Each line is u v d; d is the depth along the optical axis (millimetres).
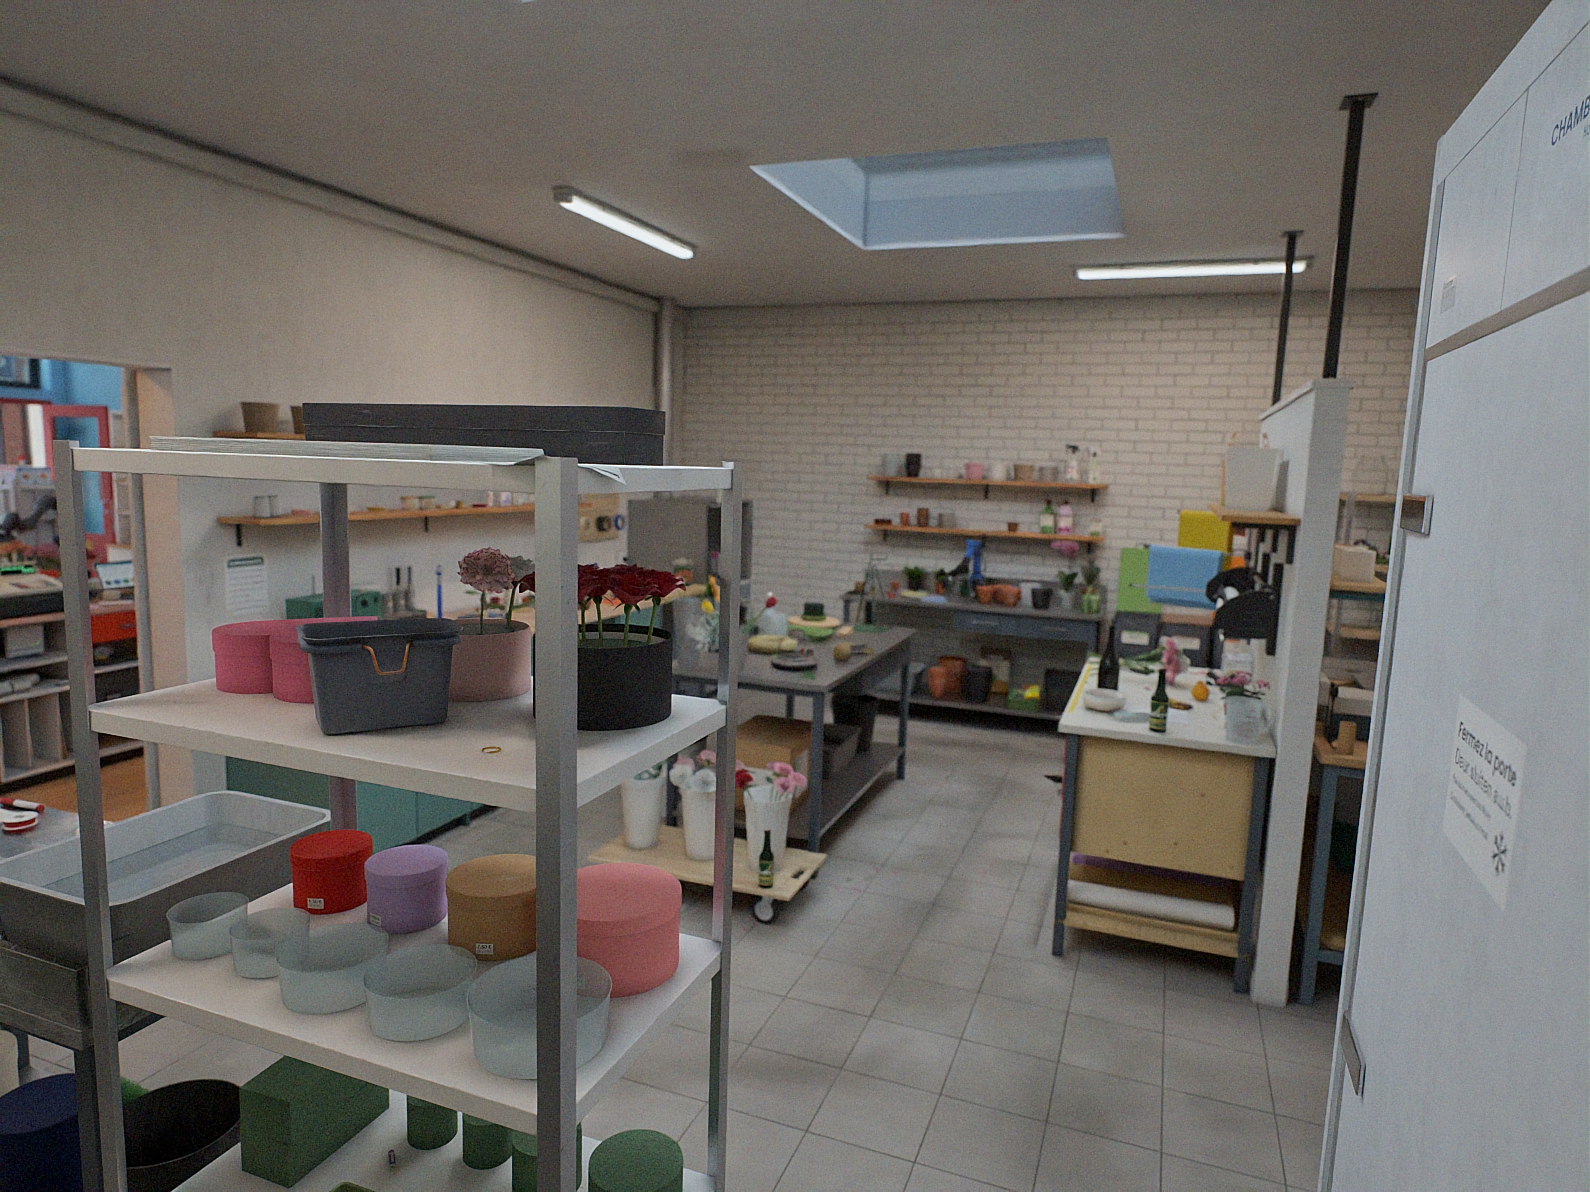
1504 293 1233
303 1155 1690
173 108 3528
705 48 2862
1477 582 1002
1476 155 1410
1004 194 5178
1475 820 946
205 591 4128
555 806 1149
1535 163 1159
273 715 1437
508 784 1175
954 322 7122
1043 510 6913
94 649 5872
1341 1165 1390
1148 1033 3201
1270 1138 2712
